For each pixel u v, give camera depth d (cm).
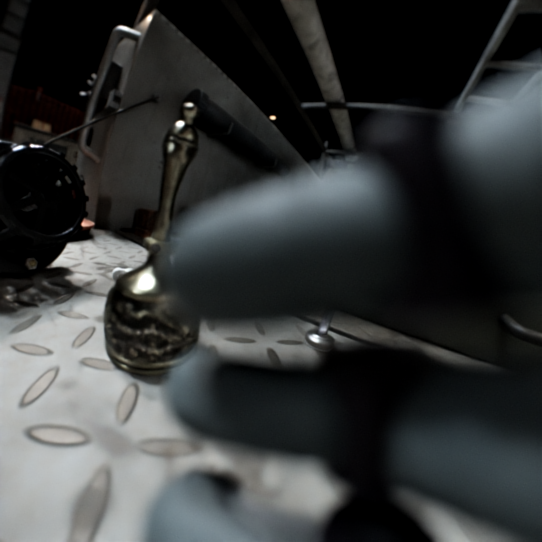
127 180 44.6
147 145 45.7
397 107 119.2
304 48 94.7
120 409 6.5
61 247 16.0
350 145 216.3
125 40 38.5
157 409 7.2
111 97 33.7
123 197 45.2
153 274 9.5
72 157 141.5
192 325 10.3
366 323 23.7
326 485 5.4
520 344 14.5
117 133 38.0
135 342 8.3
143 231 43.6
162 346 8.9
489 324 16.5
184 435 6.4
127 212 47.4
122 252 28.5
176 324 9.3
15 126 95.2
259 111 78.4
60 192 12.6
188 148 8.9
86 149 35.9
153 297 8.8
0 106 96.5
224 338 14.4
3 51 83.0
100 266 20.6
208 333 14.5
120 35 30.4
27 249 11.1
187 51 42.5
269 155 81.2
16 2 74.7
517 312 14.9
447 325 19.1
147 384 8.3
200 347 12.6
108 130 38.0
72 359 7.7
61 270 16.2
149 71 37.4
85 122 33.4
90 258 22.0
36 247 11.7
